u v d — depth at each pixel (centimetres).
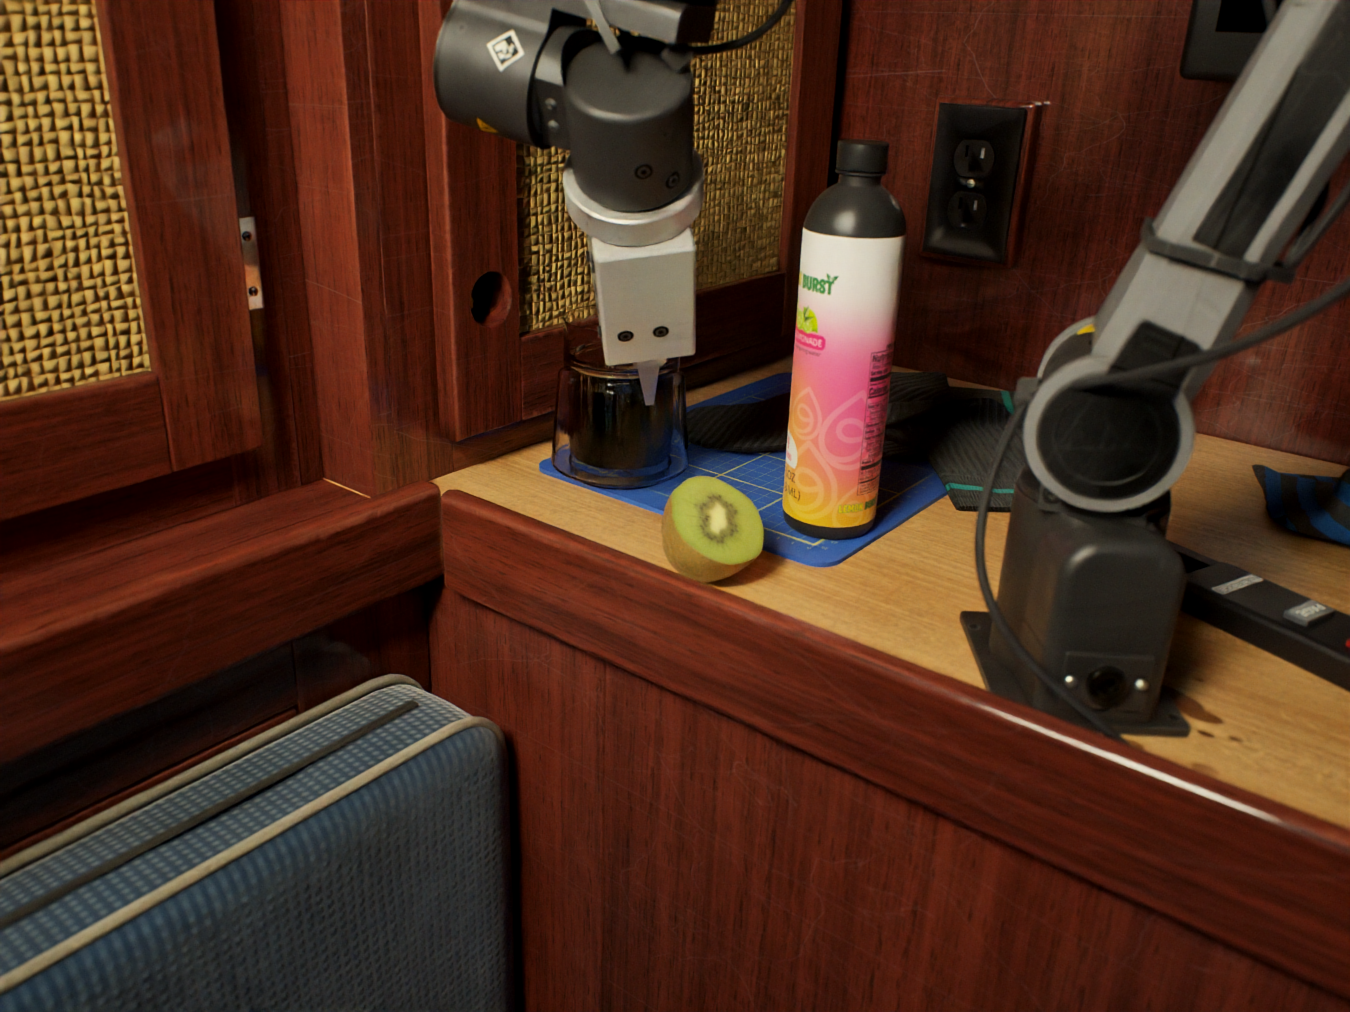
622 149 48.0
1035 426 44.3
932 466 73.3
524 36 47.6
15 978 43.6
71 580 55.8
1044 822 42.9
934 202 89.1
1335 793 43.6
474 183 63.4
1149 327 41.4
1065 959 45.8
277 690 59.3
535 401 72.3
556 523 64.3
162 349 56.7
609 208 51.4
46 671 46.7
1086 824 41.8
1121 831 41.0
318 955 55.0
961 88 87.3
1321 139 38.9
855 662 46.3
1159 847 40.2
